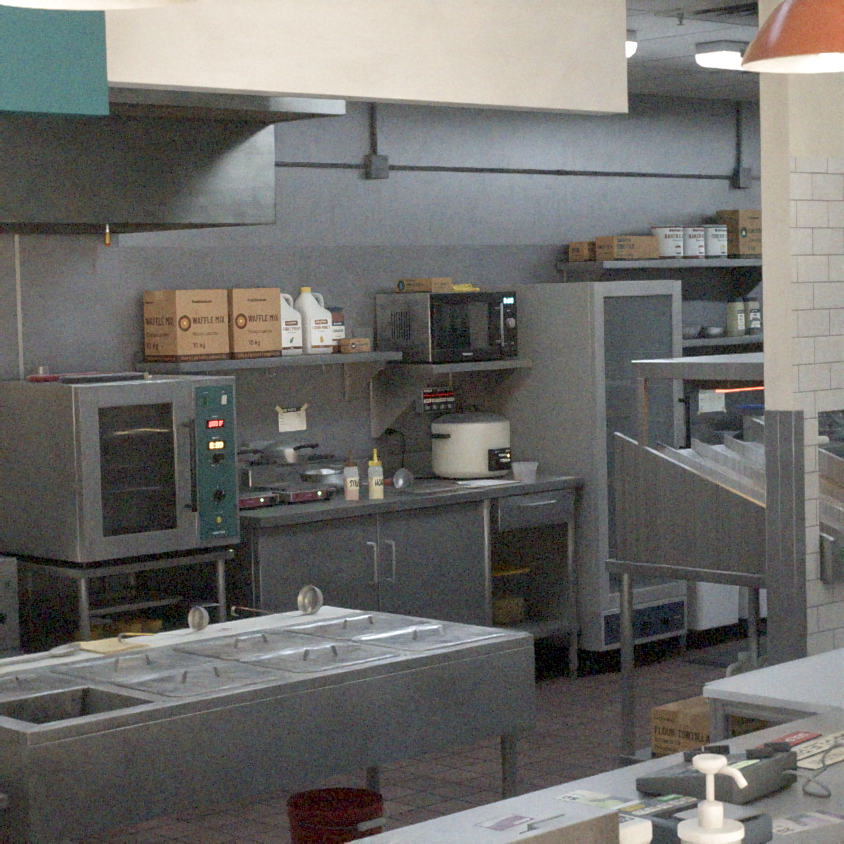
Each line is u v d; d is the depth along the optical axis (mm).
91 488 7294
